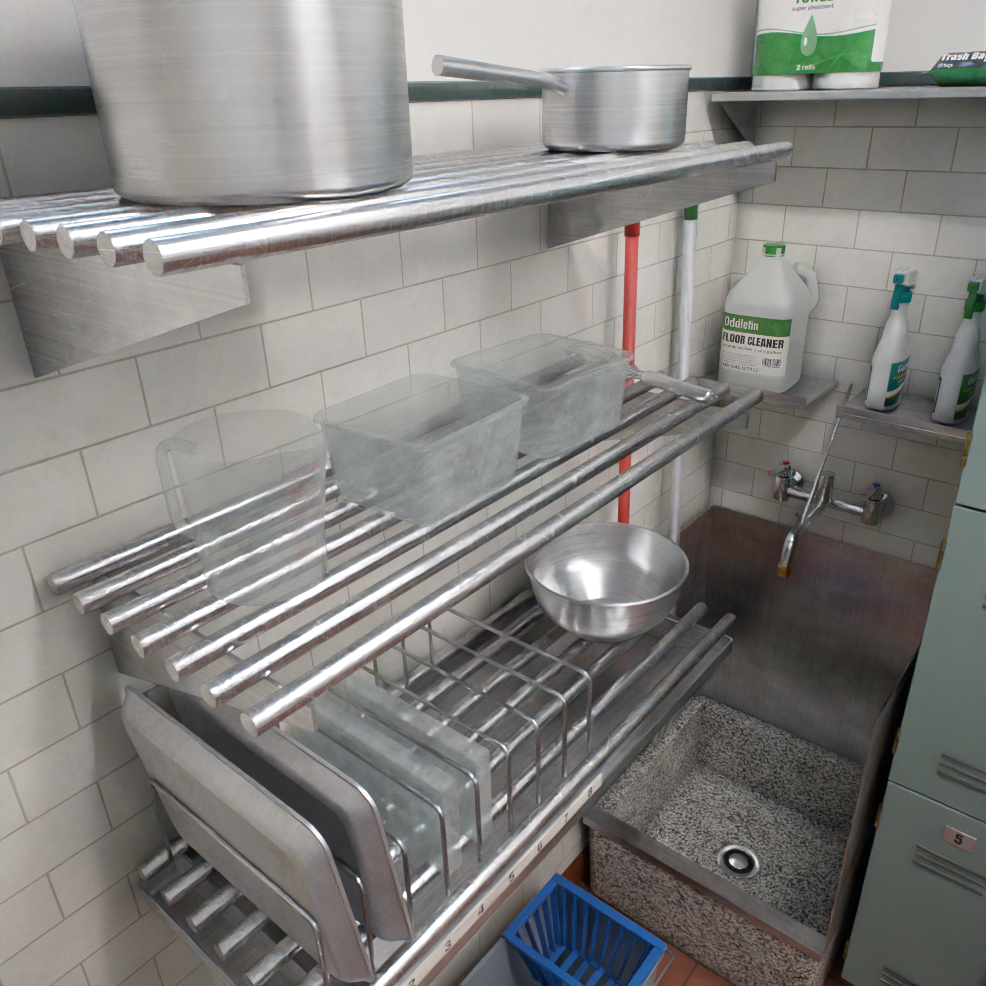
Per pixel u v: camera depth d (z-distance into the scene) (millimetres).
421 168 875
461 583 766
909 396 1702
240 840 797
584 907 1757
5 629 806
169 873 1036
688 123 1555
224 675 651
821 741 2159
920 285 1631
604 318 1504
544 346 1382
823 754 2138
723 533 2124
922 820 1517
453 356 1211
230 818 780
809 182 1695
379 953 940
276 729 816
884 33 1430
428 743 1159
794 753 2177
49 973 948
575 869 2067
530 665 1403
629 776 2087
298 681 642
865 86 1456
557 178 722
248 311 924
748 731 2249
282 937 961
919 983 1653
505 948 1702
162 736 831
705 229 1718
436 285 1145
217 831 842
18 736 845
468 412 1204
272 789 844
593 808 1994
